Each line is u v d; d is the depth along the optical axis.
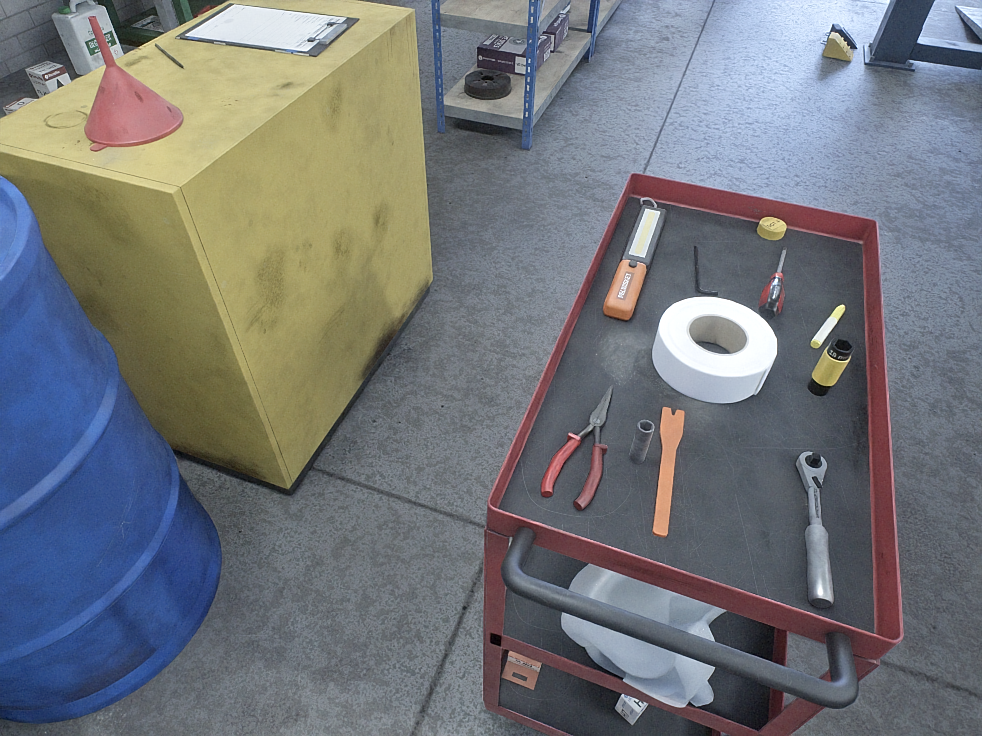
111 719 1.324
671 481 0.775
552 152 2.929
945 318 2.197
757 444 0.820
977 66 3.537
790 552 0.719
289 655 1.415
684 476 0.786
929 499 1.708
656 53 3.720
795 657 1.427
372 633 1.450
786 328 0.968
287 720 1.327
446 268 2.346
